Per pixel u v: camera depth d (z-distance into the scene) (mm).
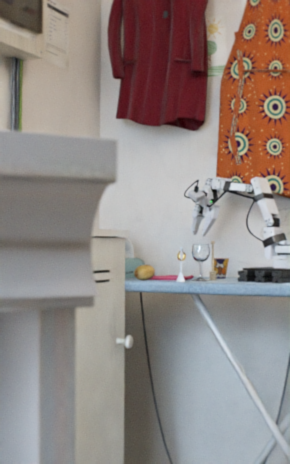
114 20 2483
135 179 2571
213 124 2456
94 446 1914
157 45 2432
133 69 2481
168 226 2514
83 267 283
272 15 2288
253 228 2388
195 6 2369
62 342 292
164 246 2518
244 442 2379
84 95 2538
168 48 2443
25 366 296
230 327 2411
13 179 256
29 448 292
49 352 289
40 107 2296
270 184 2301
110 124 2619
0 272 265
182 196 2496
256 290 1916
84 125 2537
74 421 294
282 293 1887
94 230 1907
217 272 2206
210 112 2462
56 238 278
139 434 2537
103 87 2635
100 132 2635
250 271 2023
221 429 2413
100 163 271
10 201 264
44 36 2315
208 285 1974
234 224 2416
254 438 2365
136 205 2567
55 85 2374
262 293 1910
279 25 2278
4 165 252
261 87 2312
